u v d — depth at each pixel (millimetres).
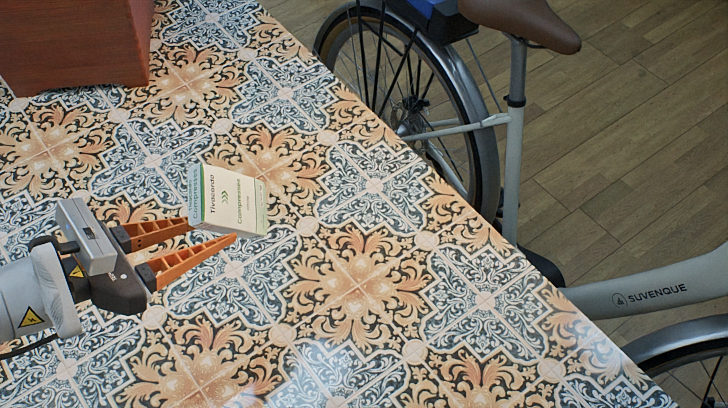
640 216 2213
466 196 1866
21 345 988
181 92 1282
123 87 1290
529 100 2515
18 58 1196
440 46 1629
